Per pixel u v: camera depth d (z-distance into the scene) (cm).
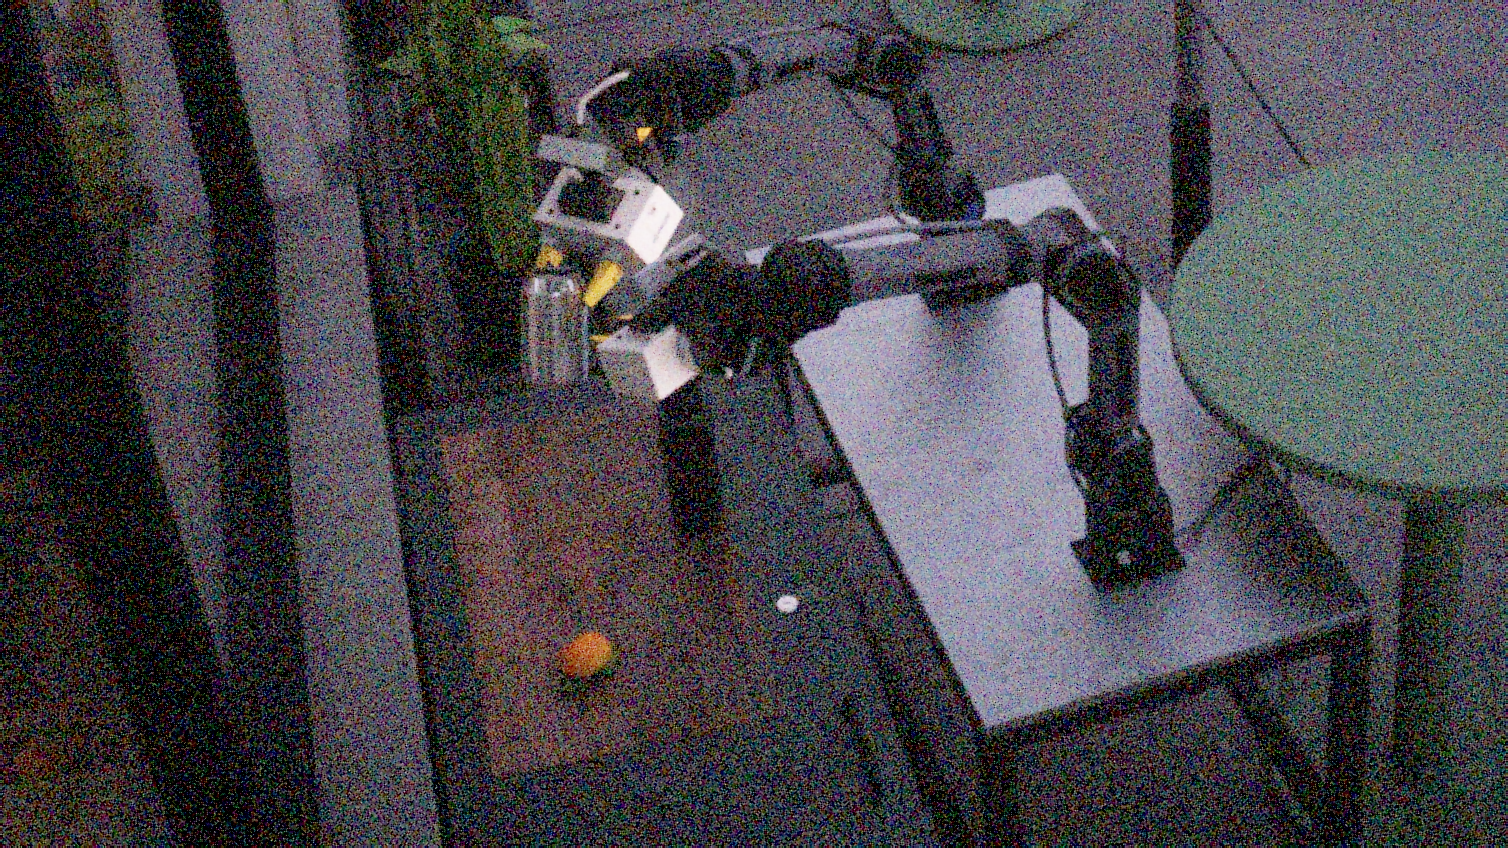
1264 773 314.6
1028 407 291.9
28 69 143.3
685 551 279.1
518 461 293.9
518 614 272.0
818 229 421.9
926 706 328.7
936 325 306.1
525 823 246.6
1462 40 458.0
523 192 331.3
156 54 279.1
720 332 230.8
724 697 259.7
